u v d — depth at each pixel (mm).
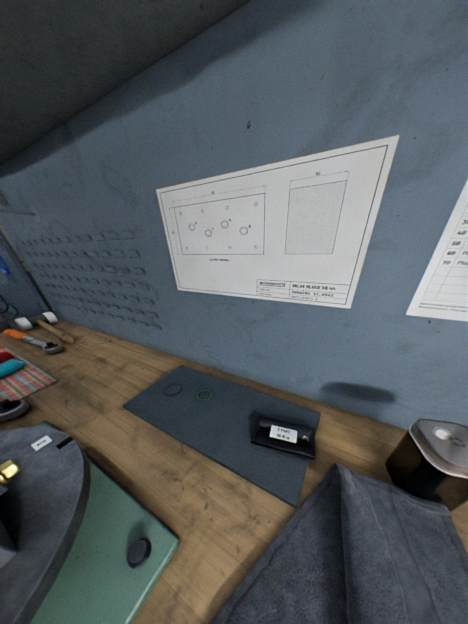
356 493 218
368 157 183
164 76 230
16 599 123
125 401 378
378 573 163
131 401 364
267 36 177
